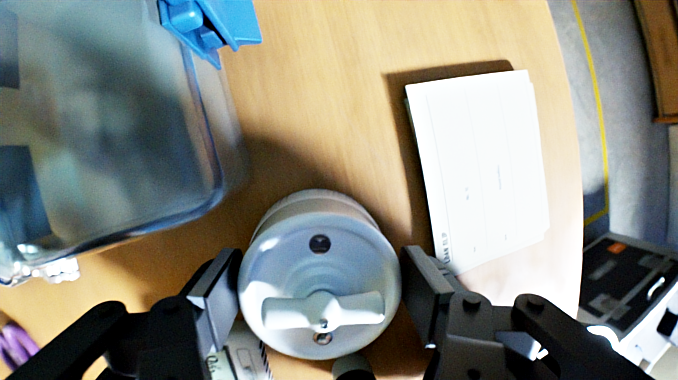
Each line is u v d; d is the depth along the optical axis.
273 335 0.096
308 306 0.082
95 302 0.125
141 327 0.056
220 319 0.075
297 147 0.132
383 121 0.135
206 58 0.089
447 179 0.136
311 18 0.127
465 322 0.056
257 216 0.132
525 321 0.055
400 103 0.136
